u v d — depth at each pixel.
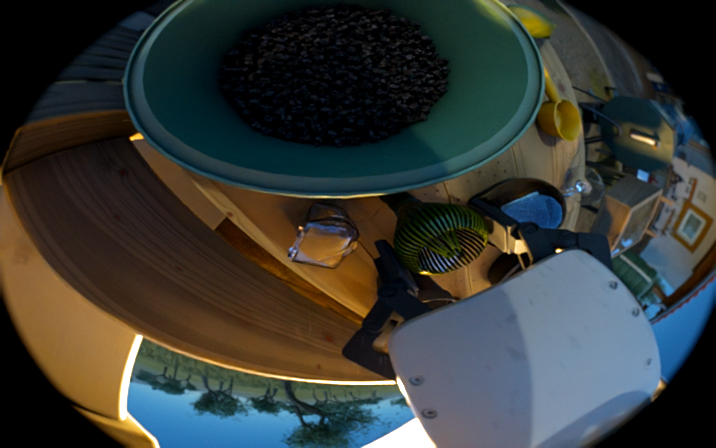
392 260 0.112
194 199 0.304
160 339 0.090
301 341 0.251
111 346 0.061
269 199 0.194
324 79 0.107
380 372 0.069
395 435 0.178
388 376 0.066
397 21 0.067
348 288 0.306
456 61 0.092
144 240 0.129
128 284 0.093
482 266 0.328
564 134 0.152
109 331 0.071
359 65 0.105
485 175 0.209
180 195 0.272
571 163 0.206
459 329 0.060
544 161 0.202
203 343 0.125
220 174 0.080
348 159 0.119
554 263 0.059
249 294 0.231
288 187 0.091
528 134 0.174
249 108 0.123
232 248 0.254
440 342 0.059
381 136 0.147
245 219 0.204
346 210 0.216
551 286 0.052
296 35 0.068
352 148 0.143
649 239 1.372
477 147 0.090
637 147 0.288
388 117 0.140
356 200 0.210
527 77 0.057
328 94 0.121
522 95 0.068
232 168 0.080
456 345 0.055
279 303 0.273
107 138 0.089
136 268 0.108
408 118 0.136
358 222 0.229
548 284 0.054
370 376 0.324
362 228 0.235
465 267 0.319
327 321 0.356
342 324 0.399
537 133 0.173
